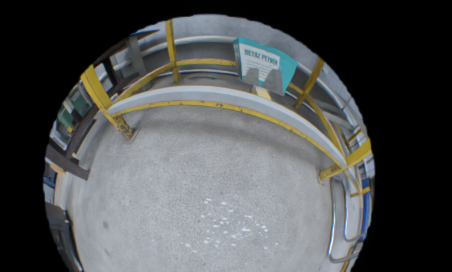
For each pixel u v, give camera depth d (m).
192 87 0.162
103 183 0.305
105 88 0.421
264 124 0.394
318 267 0.181
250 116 0.405
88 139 0.411
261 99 0.156
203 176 0.318
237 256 0.251
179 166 0.326
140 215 0.279
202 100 0.180
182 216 0.284
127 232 0.258
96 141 0.386
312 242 0.241
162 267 0.233
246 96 0.154
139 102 0.176
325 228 0.251
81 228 0.219
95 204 0.275
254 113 0.184
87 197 0.279
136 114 0.422
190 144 0.350
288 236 0.262
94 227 0.242
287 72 0.095
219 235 0.270
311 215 0.278
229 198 0.300
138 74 0.327
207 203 0.296
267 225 0.276
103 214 0.267
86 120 0.177
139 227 0.268
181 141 0.354
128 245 0.245
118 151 0.349
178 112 0.405
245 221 0.282
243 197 0.301
